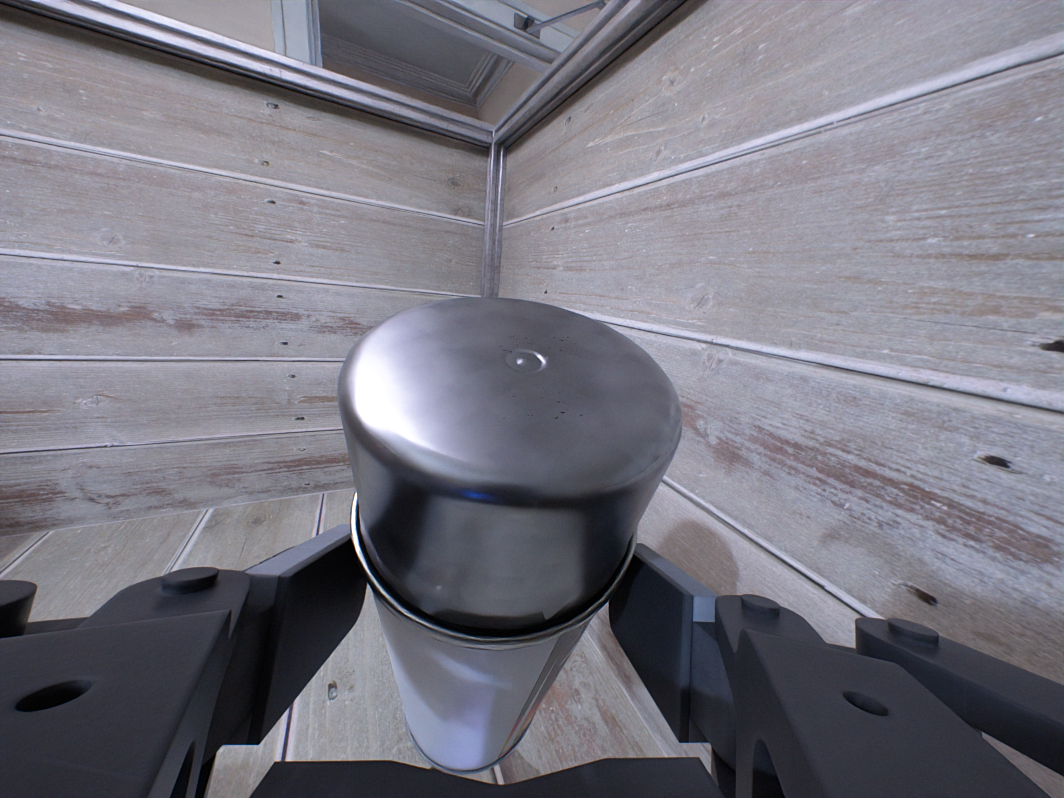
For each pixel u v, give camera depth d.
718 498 0.305
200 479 0.647
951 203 0.179
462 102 2.969
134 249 0.526
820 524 0.237
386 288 0.688
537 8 1.147
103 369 0.549
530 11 1.123
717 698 0.051
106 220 0.505
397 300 0.703
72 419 0.550
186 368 0.592
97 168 0.488
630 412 0.058
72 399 0.543
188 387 0.600
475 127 0.654
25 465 0.542
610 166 0.413
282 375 0.655
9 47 0.431
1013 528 0.166
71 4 0.424
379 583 0.065
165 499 0.632
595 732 0.389
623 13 0.341
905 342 0.196
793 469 0.250
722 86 0.286
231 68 0.508
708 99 0.297
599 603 0.069
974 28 0.170
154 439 0.601
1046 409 0.157
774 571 0.265
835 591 0.231
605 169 0.422
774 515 0.263
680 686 0.057
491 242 0.722
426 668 0.078
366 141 0.608
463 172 0.688
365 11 2.149
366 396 0.050
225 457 0.654
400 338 0.064
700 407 0.317
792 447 0.250
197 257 0.558
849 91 0.213
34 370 0.517
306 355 0.662
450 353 0.063
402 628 0.071
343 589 0.072
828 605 0.235
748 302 0.274
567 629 0.066
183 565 0.541
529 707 0.109
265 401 0.655
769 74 0.254
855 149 0.212
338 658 0.435
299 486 0.726
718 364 0.299
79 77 0.459
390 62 2.607
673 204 0.334
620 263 0.405
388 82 2.729
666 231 0.343
